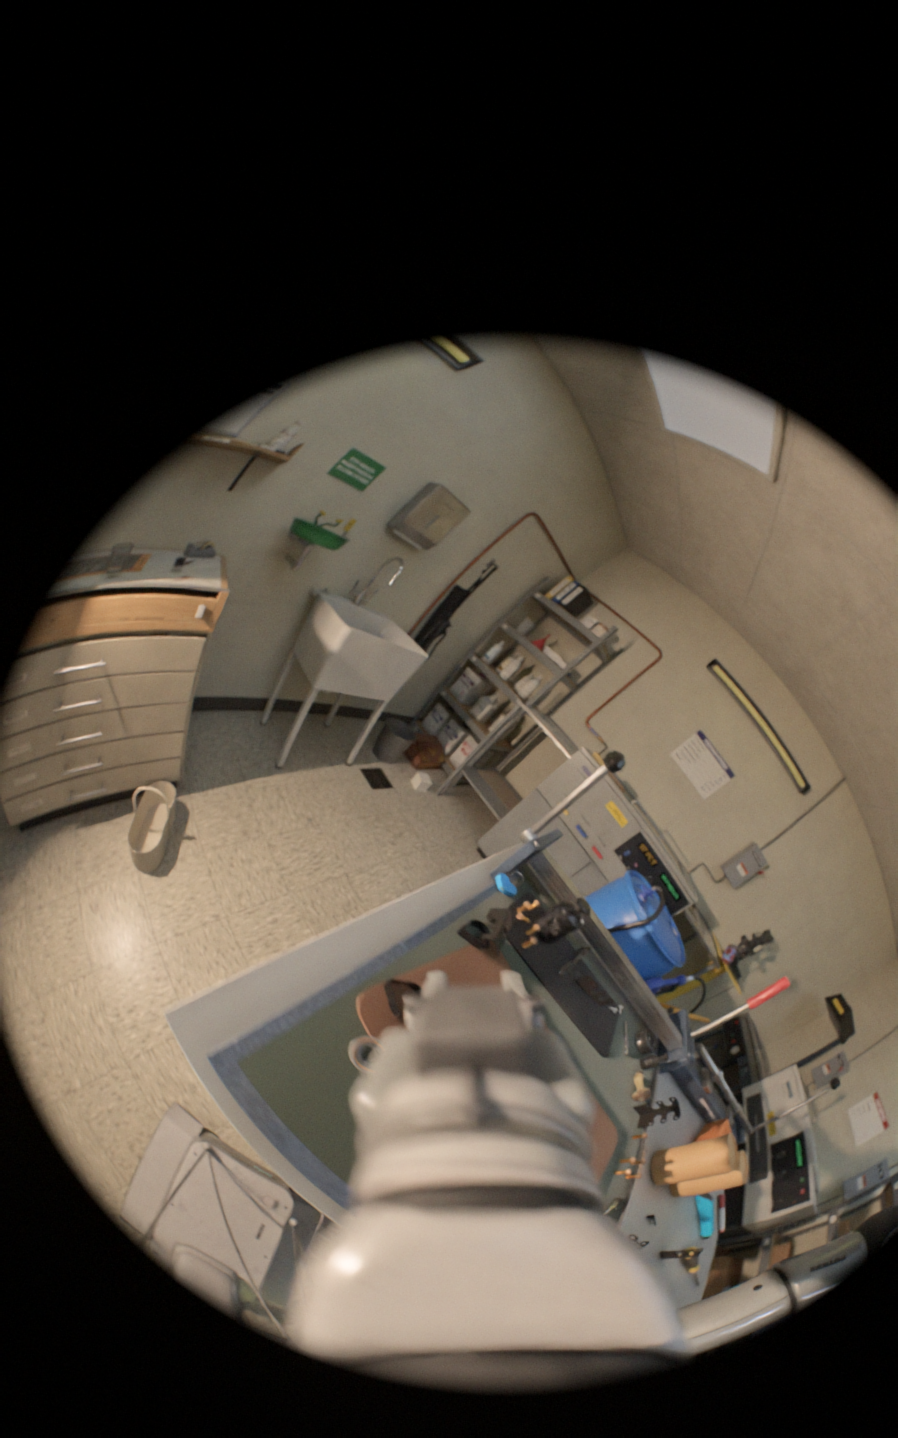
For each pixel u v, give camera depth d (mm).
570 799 481
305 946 253
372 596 1203
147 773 585
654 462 511
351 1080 184
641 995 518
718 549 933
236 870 928
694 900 1637
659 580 1715
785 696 1577
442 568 1316
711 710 1915
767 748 1780
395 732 2121
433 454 497
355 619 1235
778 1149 772
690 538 1027
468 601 1706
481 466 659
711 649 1753
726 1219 571
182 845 764
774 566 689
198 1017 139
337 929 290
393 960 285
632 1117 361
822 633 778
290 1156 110
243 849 993
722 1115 540
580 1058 378
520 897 510
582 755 1731
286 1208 273
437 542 1025
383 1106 62
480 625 2013
